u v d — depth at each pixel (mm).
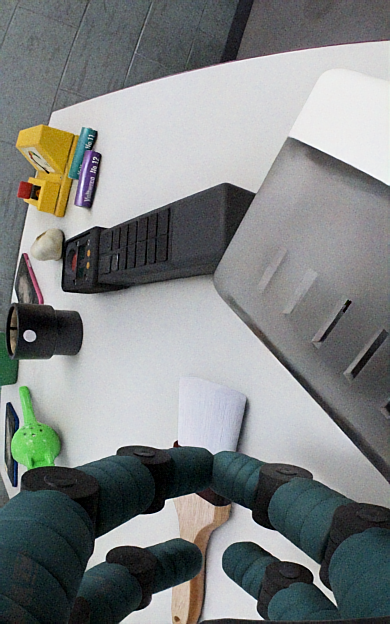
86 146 413
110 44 1148
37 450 385
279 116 212
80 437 385
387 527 67
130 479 88
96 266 296
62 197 457
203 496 216
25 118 1076
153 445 281
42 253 432
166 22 1234
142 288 309
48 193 447
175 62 1320
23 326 345
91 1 1046
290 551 179
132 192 336
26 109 1067
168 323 278
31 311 359
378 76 164
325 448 174
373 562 55
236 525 211
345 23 1065
